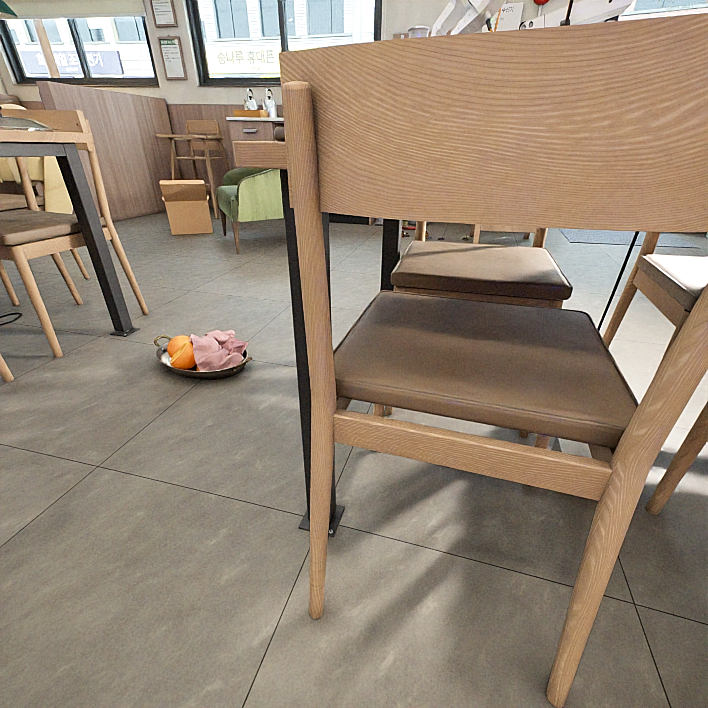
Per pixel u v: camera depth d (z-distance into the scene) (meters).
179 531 0.843
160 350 1.466
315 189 0.371
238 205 2.753
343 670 0.629
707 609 0.723
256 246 3.055
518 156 0.303
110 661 0.642
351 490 0.941
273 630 0.678
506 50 0.277
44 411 1.206
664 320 1.846
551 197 0.309
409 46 0.293
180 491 0.937
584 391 0.516
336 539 0.827
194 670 0.630
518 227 2.927
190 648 0.655
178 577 0.757
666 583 0.761
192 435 1.111
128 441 1.089
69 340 1.619
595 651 0.659
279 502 0.909
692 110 0.268
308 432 0.728
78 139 1.331
